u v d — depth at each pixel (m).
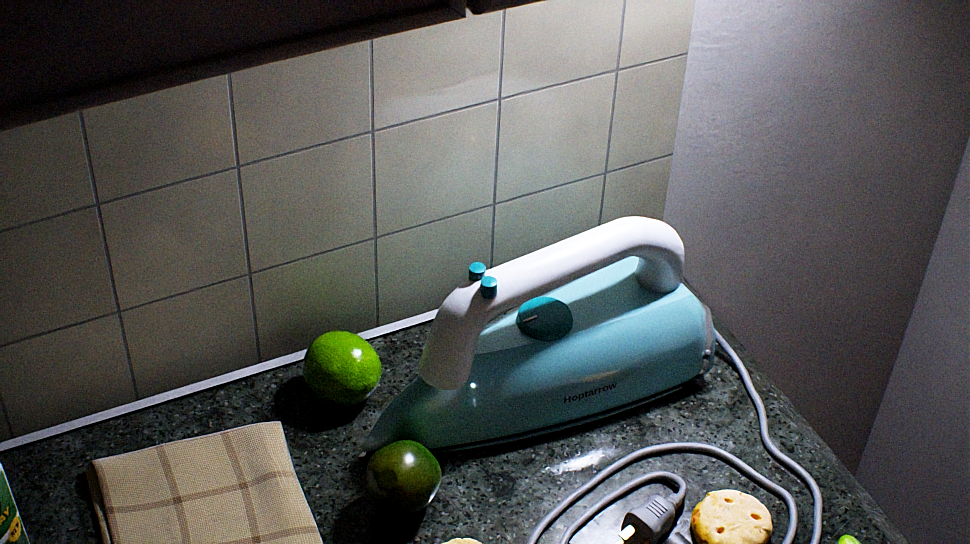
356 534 0.938
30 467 0.968
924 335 1.465
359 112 0.933
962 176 1.335
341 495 0.963
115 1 0.419
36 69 0.422
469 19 0.925
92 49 0.428
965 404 1.428
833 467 1.001
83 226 0.886
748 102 1.124
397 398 0.963
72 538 0.922
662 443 1.010
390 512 0.953
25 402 0.960
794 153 1.196
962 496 1.474
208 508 0.944
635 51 1.015
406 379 1.051
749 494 0.975
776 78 1.121
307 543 0.924
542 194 1.069
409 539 0.936
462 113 0.977
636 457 0.994
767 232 1.253
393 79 0.928
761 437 1.015
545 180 1.060
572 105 1.021
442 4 0.477
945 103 1.254
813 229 1.284
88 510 0.941
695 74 1.073
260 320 1.017
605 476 0.980
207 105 0.872
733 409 1.038
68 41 0.422
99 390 0.987
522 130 1.015
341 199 0.977
